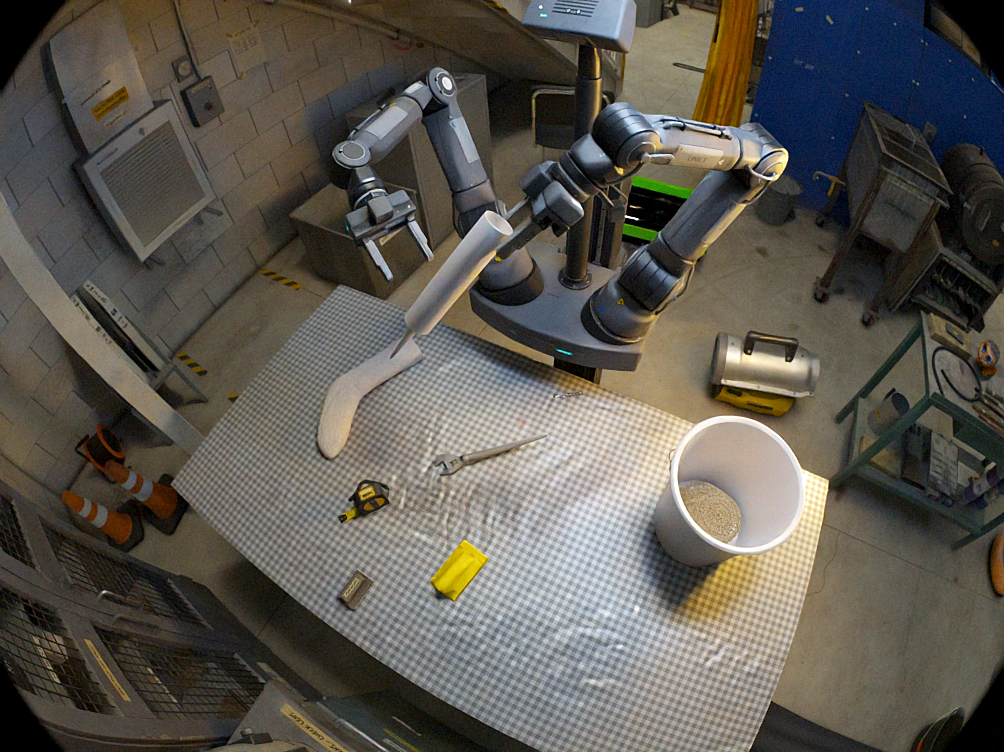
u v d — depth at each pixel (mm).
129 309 2023
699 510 934
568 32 598
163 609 1025
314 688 1332
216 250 2432
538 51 3093
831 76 2042
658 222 2713
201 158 2058
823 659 1323
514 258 1050
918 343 2163
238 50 1879
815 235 2747
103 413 2047
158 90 1600
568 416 1157
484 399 1199
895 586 1423
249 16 1801
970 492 1282
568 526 995
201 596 1386
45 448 1691
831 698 1216
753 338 1727
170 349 2387
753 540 835
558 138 2611
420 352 1254
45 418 1663
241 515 1036
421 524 1016
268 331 2464
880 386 2015
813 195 2774
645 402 2066
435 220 2618
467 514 1025
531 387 1213
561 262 1197
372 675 1454
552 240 2750
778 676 748
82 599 652
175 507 1830
